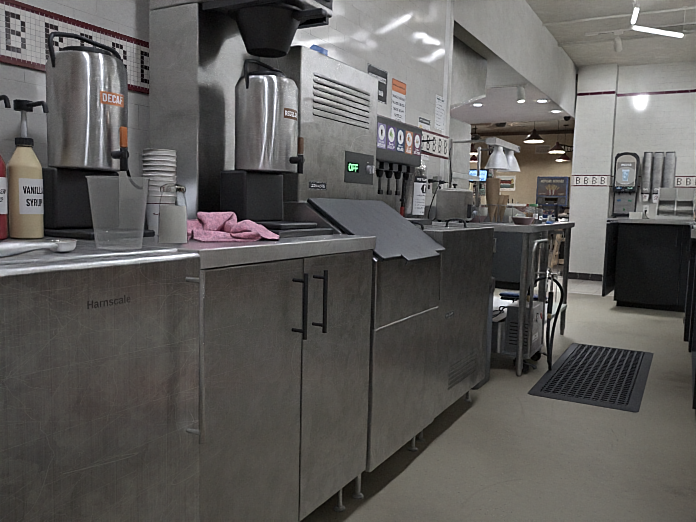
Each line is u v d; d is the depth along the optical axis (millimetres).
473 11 4644
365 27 3184
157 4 1851
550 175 15041
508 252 7450
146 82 1947
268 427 1506
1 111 1551
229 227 1601
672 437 2738
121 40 1852
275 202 1943
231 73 1927
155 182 1695
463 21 4467
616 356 4190
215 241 1463
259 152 1788
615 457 2500
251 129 1786
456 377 2771
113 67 1497
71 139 1467
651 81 8405
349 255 1806
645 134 8489
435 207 4131
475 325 2971
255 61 1858
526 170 15310
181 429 1203
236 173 1817
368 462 2019
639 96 8489
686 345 4639
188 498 1234
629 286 6345
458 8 4358
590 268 8732
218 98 1883
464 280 2741
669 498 2155
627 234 6317
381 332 2018
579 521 1980
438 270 2444
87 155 1477
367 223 2167
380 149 2788
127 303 1063
